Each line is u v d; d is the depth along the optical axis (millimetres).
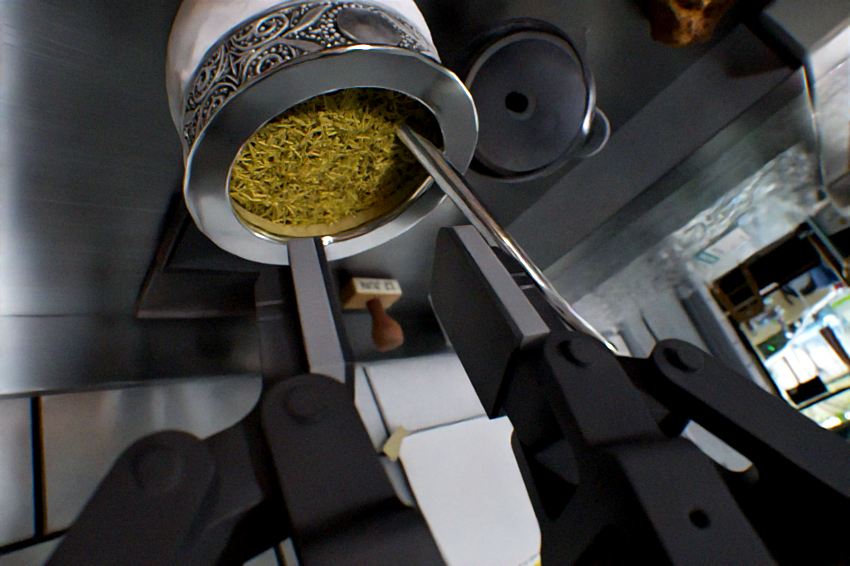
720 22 334
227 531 54
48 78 189
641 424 65
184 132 136
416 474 473
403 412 522
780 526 67
